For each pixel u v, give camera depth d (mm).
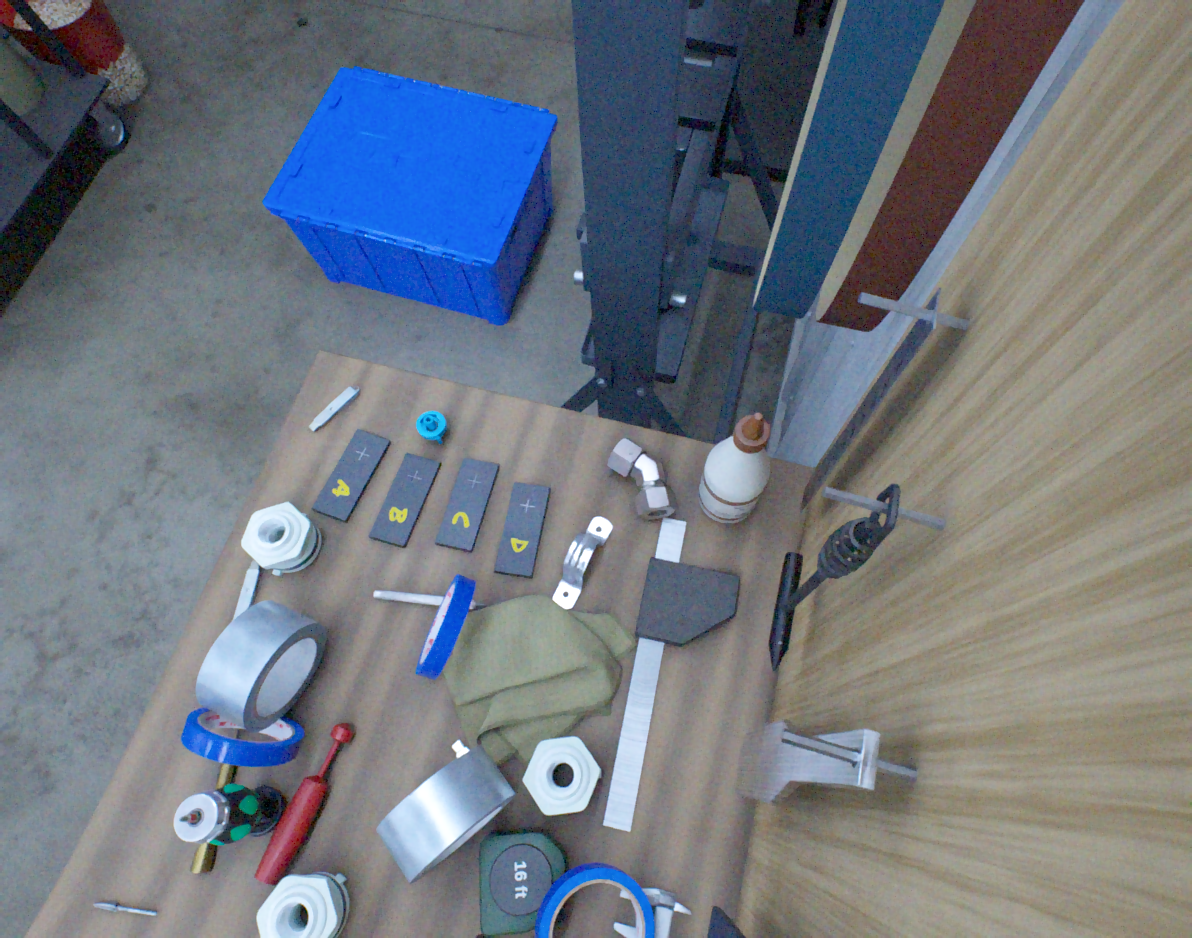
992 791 266
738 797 703
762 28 2252
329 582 785
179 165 2161
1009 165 522
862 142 504
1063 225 326
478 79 2265
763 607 767
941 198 528
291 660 740
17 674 1646
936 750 322
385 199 1735
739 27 1125
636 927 651
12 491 1802
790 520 801
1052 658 248
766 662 747
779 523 800
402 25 2353
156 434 1850
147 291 2005
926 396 467
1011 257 380
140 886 687
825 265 628
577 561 743
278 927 631
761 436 647
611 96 776
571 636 730
